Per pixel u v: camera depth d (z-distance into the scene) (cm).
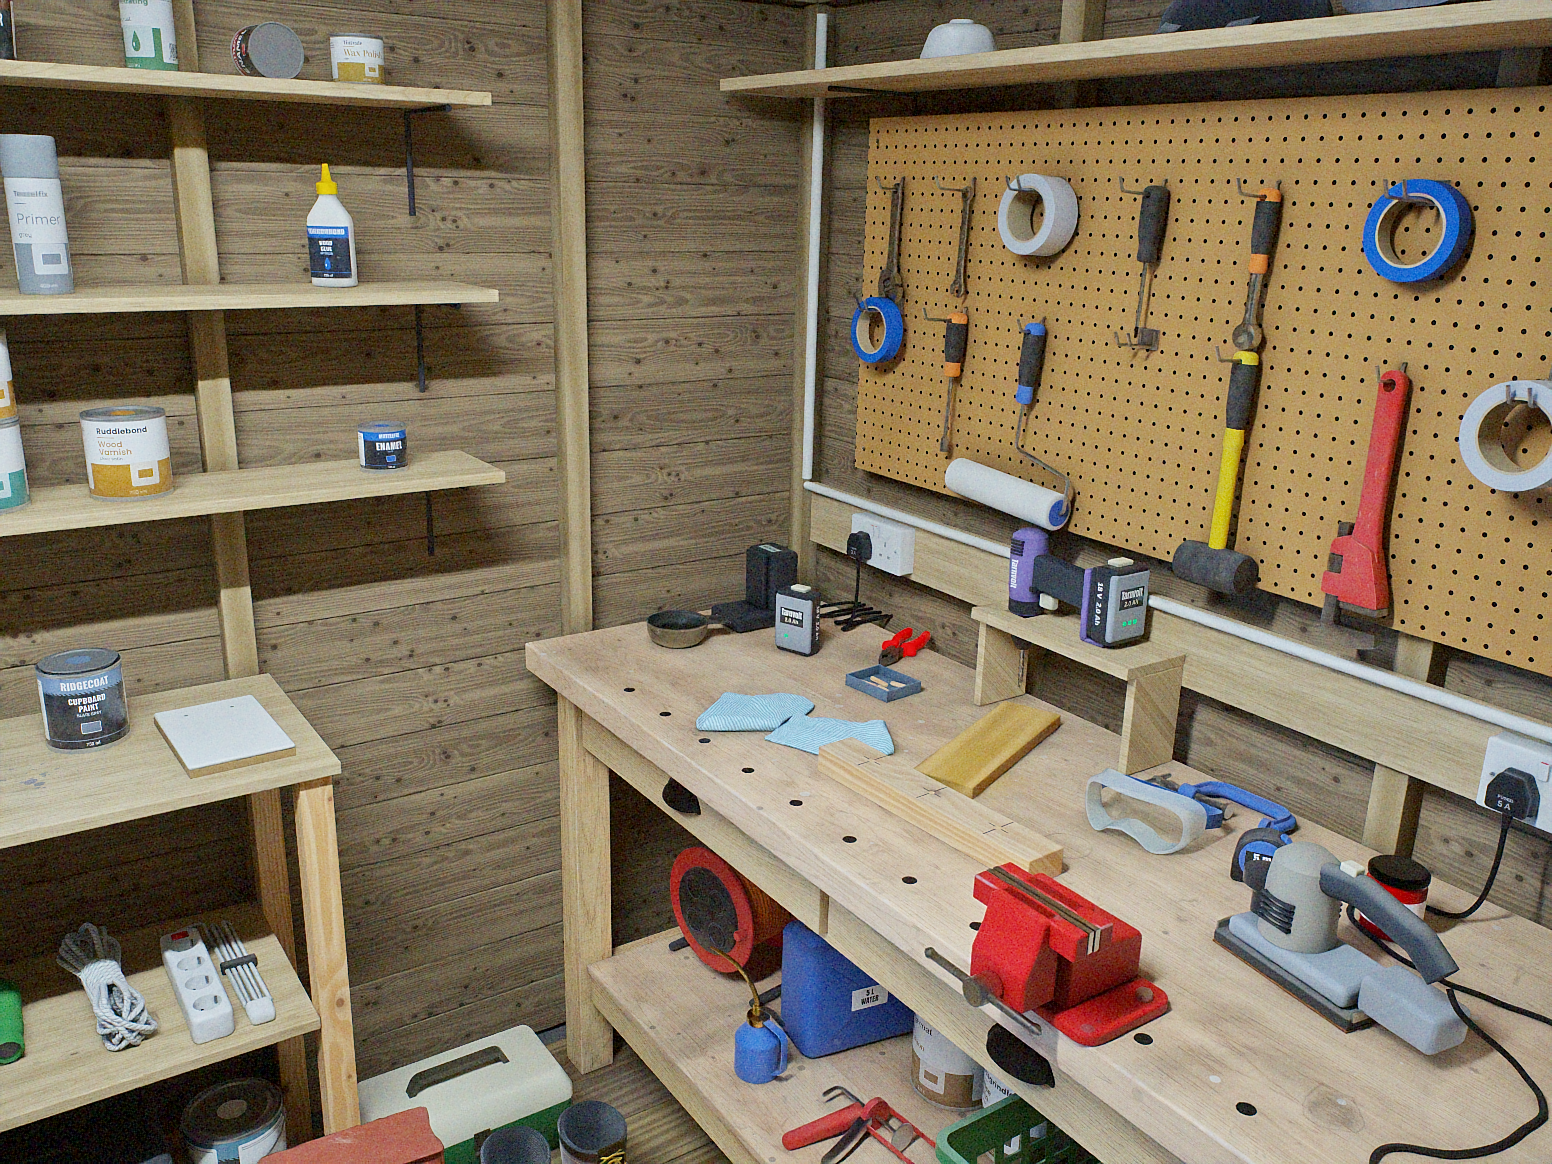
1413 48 139.9
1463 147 142.1
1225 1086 120.7
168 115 182.6
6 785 169.0
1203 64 161.7
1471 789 153.1
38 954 205.2
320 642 218.1
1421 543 152.7
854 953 168.0
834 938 171.5
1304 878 133.6
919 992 157.3
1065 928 123.1
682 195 234.8
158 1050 180.0
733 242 243.3
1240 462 171.8
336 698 222.2
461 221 213.3
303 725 190.0
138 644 201.7
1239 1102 118.5
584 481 233.5
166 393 194.7
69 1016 186.7
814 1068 218.8
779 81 211.6
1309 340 160.9
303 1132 230.1
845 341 250.2
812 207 239.8
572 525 234.4
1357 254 154.0
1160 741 187.5
